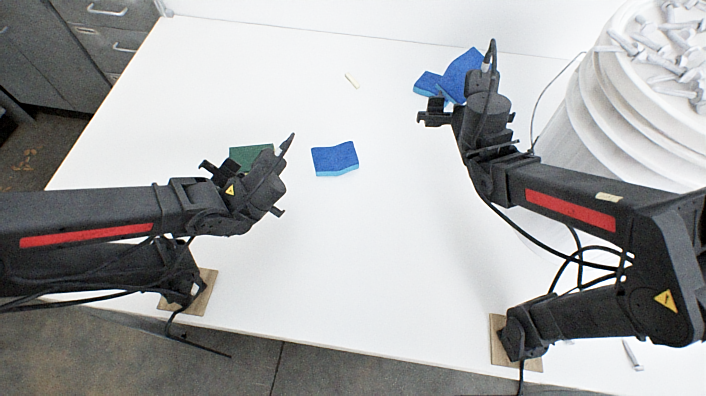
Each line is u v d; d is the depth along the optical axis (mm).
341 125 883
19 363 1359
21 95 1753
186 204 460
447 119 638
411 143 860
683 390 609
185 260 570
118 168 810
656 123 391
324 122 887
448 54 1019
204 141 852
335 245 728
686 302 277
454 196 789
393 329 650
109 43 1354
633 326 351
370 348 634
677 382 615
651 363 629
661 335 306
